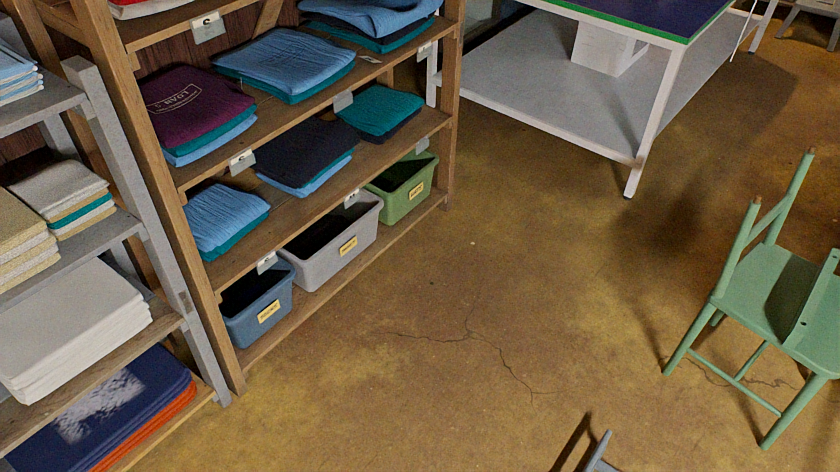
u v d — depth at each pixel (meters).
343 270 2.277
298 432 1.930
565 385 2.072
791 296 1.792
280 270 2.059
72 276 1.587
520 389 2.057
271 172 1.920
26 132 1.489
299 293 2.192
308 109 1.660
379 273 2.430
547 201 2.772
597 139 2.738
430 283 2.396
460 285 2.392
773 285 1.822
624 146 2.702
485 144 3.088
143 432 1.756
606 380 2.089
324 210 1.926
